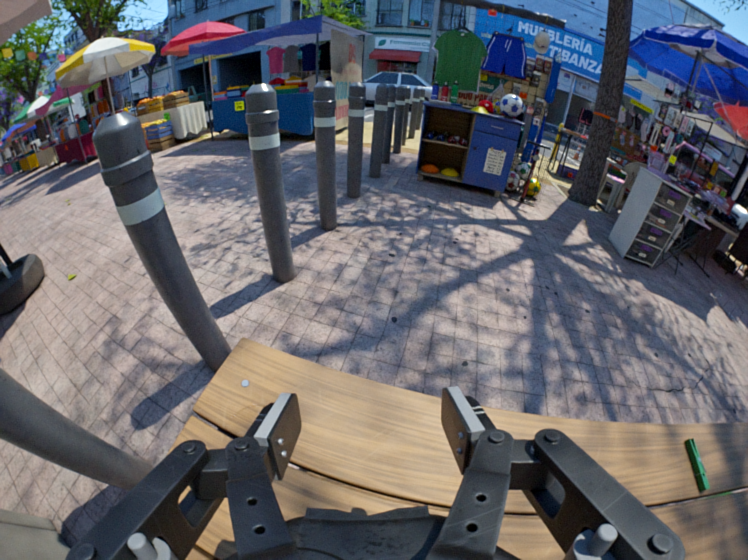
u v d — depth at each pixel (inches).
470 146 87.13
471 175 93.58
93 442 14.34
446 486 7.20
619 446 7.38
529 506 6.31
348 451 8.12
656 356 39.27
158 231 20.77
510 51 80.51
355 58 156.72
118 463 16.45
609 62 68.17
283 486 6.92
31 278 38.79
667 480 5.46
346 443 8.35
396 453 8.15
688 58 52.19
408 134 172.39
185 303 26.43
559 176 145.16
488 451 2.65
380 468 7.71
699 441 6.20
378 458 7.98
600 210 106.59
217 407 8.74
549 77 85.77
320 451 8.03
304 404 9.38
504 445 2.70
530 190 98.45
